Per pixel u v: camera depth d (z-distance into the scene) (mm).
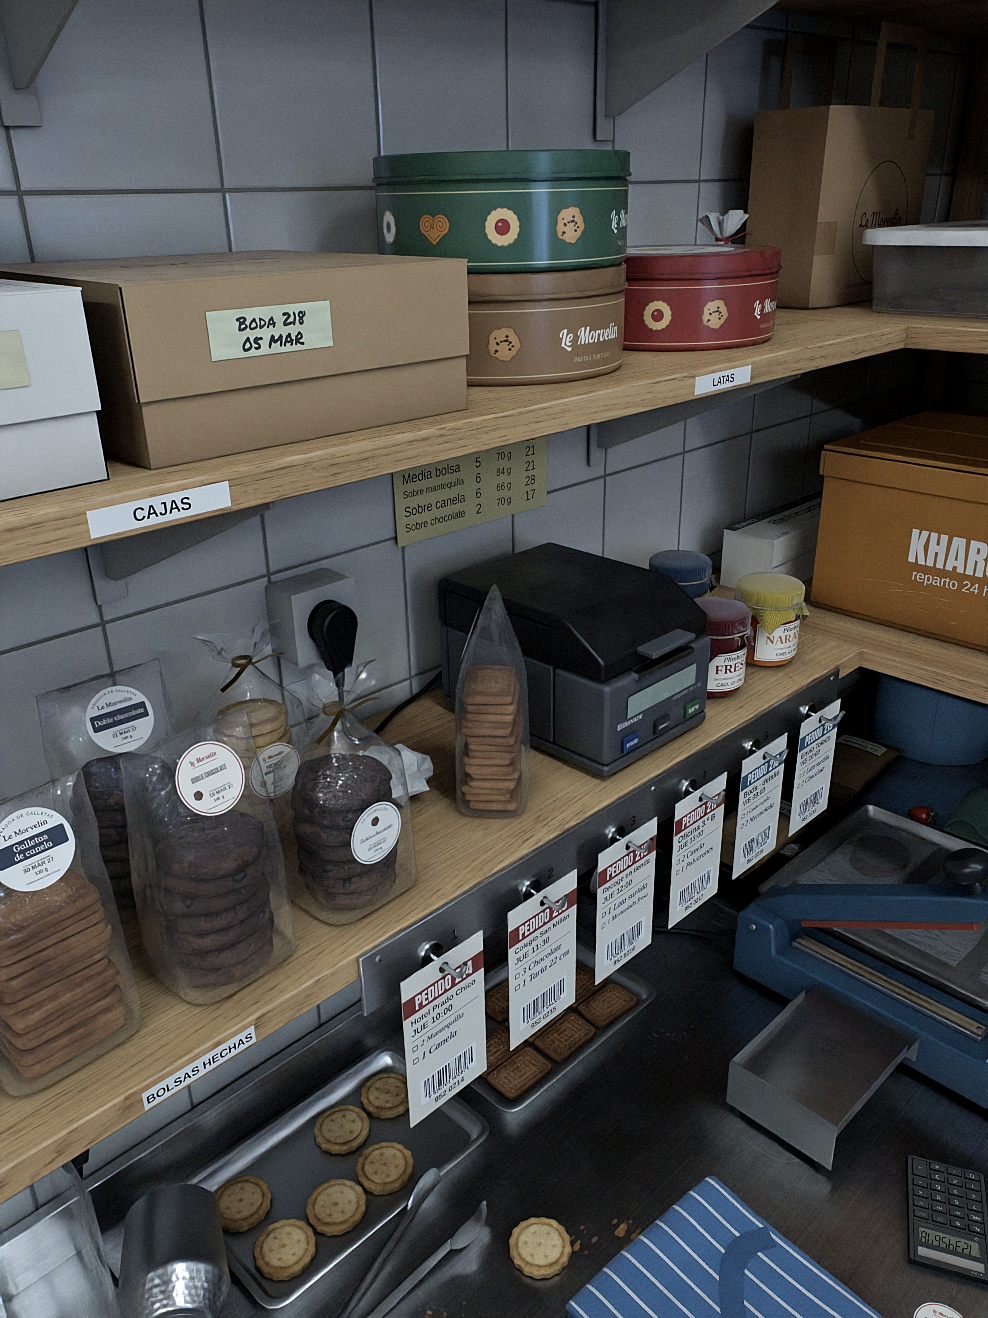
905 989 1126
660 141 1092
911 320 1036
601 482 1182
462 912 768
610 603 909
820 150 1080
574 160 695
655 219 1121
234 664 783
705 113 1131
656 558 1174
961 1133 1035
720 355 856
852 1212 959
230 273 552
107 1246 944
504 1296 893
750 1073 1029
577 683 885
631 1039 1155
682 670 933
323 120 817
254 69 766
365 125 844
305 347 573
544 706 924
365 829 712
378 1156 1009
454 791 893
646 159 1085
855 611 1221
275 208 808
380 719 1018
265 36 765
